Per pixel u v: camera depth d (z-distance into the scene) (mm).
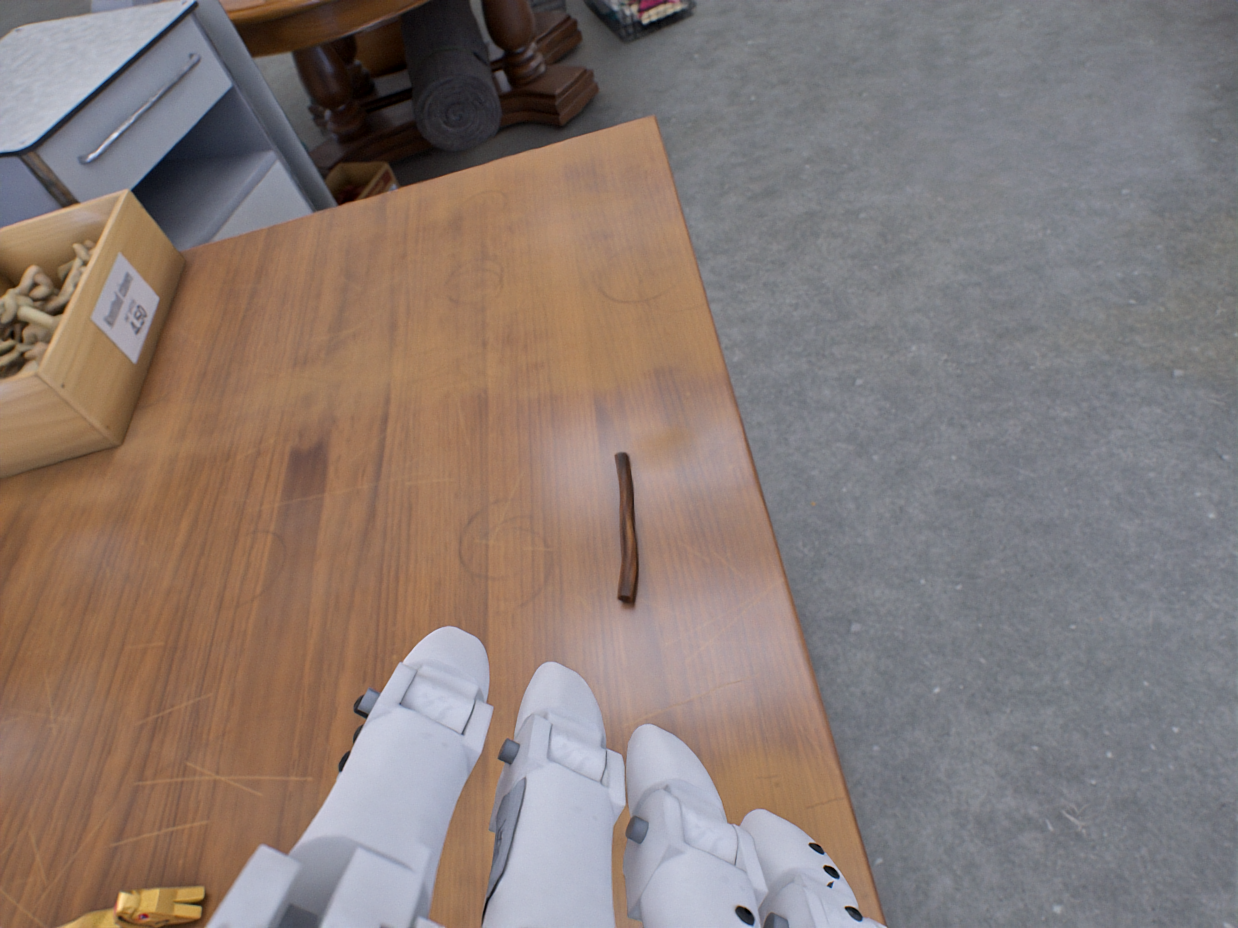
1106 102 2033
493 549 723
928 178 2019
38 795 679
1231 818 1069
